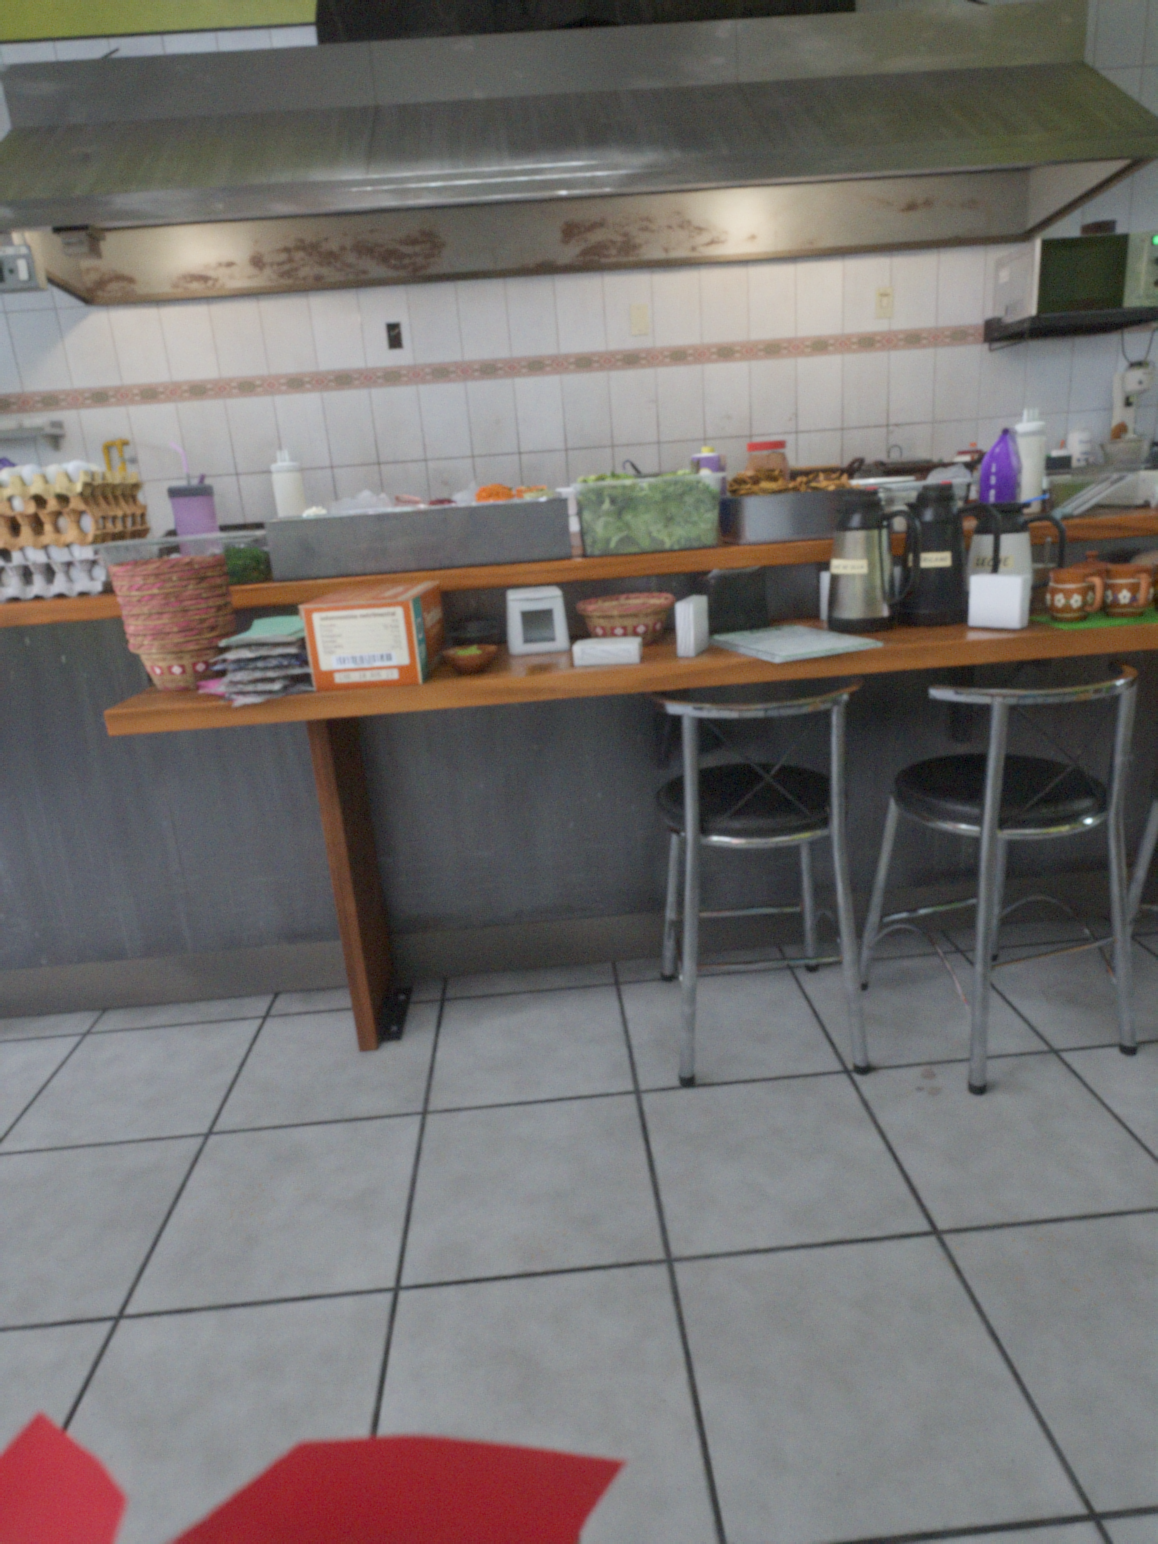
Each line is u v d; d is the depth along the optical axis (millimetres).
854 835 2172
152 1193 1587
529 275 3780
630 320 3868
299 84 3270
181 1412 1196
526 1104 1743
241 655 1598
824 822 1680
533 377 3910
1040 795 1579
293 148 3070
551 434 3979
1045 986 1997
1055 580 1728
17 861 2076
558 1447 1117
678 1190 1505
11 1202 1591
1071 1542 981
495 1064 1871
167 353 3806
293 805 2076
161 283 3727
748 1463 1083
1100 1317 1231
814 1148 1574
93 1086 1900
